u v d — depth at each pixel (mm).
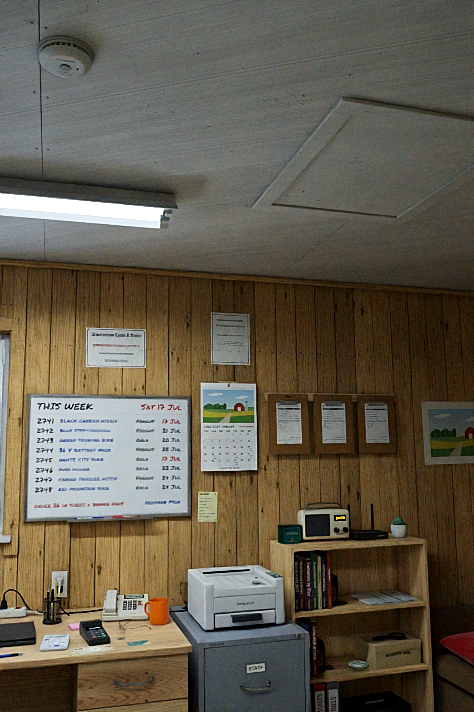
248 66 1543
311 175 2152
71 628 2577
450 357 3701
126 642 2403
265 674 2508
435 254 3065
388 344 3599
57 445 3005
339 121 1781
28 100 1680
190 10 1341
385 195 2328
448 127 1818
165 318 3257
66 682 2730
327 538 3164
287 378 3397
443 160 2046
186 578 3098
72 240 2805
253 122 1810
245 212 2499
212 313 3329
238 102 1704
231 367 3318
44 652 2285
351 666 3023
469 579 3528
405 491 3496
